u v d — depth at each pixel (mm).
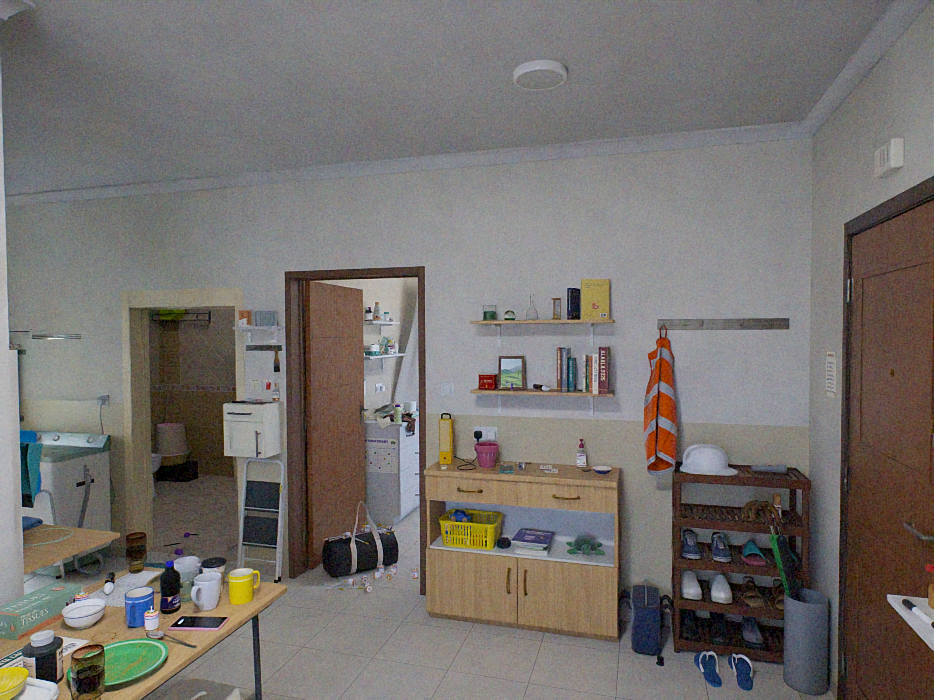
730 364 3236
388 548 4189
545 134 3236
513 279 3555
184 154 3563
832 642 2742
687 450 3144
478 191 3598
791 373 3154
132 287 4342
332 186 3868
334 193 3866
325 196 3885
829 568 2790
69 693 1519
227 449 3876
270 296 4023
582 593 3166
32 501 2018
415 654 3076
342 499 4612
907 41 1991
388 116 2956
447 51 2278
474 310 3628
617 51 2284
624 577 3428
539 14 2016
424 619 3452
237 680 2853
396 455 5118
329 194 3876
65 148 3437
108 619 1913
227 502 5878
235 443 3867
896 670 2062
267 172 3924
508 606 3281
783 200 3140
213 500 5949
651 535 3379
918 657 1899
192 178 4089
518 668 2943
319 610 3571
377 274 3791
